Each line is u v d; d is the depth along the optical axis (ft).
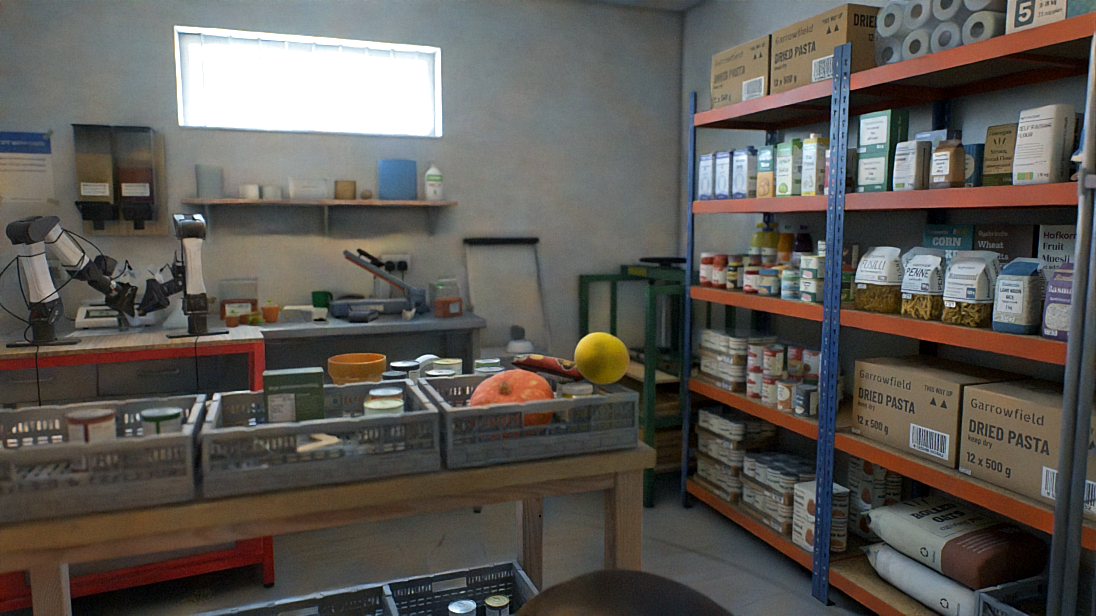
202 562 8.425
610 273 13.572
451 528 10.440
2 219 10.195
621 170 13.439
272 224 11.433
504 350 12.511
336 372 5.796
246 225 11.303
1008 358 7.784
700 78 13.098
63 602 5.620
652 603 3.879
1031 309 6.079
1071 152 6.477
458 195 12.421
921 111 8.700
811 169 8.352
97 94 10.441
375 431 4.505
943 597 7.105
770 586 8.774
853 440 7.841
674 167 13.818
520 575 6.792
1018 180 6.093
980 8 6.536
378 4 11.656
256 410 4.950
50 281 7.884
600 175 13.302
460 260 12.547
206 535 4.067
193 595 8.537
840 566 8.303
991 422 6.471
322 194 11.148
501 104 12.523
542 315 13.180
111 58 10.456
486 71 12.374
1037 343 5.903
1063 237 6.712
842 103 7.792
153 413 4.496
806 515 8.681
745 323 12.121
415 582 6.705
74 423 4.268
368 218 11.937
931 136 7.752
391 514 4.426
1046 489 6.025
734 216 12.295
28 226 7.557
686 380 10.986
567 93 12.921
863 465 8.979
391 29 11.764
